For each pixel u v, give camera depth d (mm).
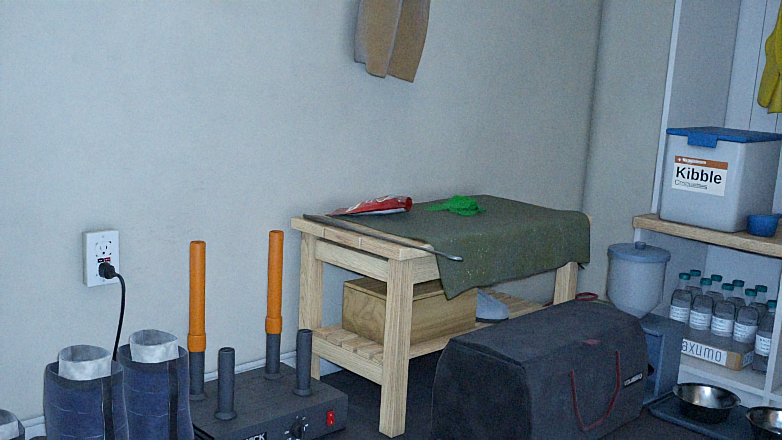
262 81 2014
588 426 1932
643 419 2142
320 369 2301
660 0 2786
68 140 1713
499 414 1811
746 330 2374
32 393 1757
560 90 2859
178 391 1585
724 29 2543
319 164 2183
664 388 2286
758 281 2630
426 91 2409
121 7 1739
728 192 2216
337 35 2147
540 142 2833
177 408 1593
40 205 1697
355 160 2267
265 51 2004
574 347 1906
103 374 1501
